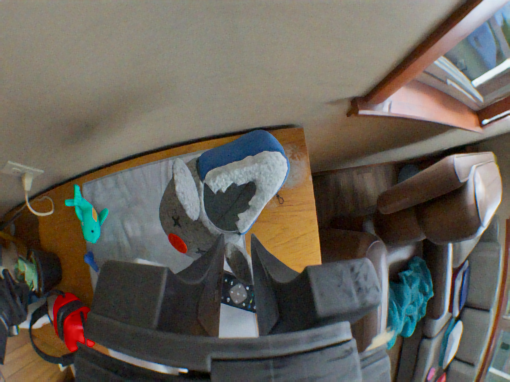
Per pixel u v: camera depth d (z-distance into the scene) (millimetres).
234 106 277
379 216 657
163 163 343
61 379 484
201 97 235
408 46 146
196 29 132
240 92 244
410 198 393
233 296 319
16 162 137
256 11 126
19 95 65
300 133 372
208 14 120
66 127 168
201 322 62
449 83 260
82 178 323
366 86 250
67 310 231
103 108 179
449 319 828
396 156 981
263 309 92
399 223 537
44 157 191
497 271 439
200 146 353
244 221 153
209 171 138
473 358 468
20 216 279
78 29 73
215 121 311
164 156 345
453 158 242
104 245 321
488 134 465
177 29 125
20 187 212
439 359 764
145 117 238
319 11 127
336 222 1032
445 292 598
